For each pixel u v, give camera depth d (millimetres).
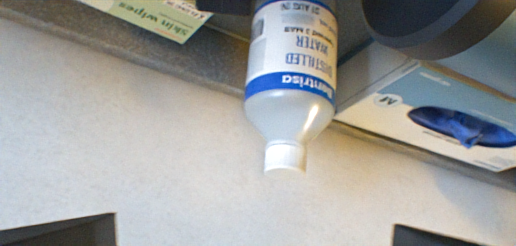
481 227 625
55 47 433
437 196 605
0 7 403
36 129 403
